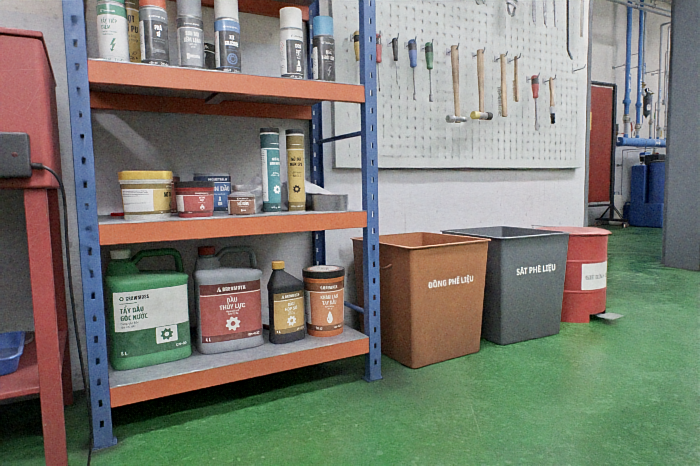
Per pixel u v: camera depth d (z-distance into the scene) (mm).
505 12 2100
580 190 2478
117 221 1121
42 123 898
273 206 1328
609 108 5975
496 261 1715
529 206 2304
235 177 1611
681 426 1148
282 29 1313
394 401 1312
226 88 1184
